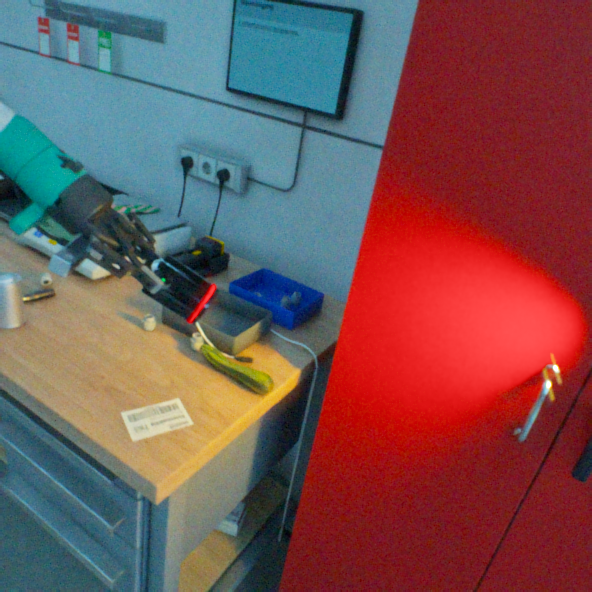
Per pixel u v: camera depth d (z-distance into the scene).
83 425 0.762
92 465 0.799
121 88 1.637
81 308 1.058
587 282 0.660
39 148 0.590
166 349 0.981
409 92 0.705
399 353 0.845
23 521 1.510
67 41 1.631
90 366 0.891
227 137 1.473
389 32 1.142
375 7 1.141
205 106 1.480
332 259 1.411
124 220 0.664
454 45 0.656
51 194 0.596
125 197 1.466
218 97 1.446
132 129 1.669
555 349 0.708
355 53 1.191
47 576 1.378
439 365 0.812
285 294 1.294
